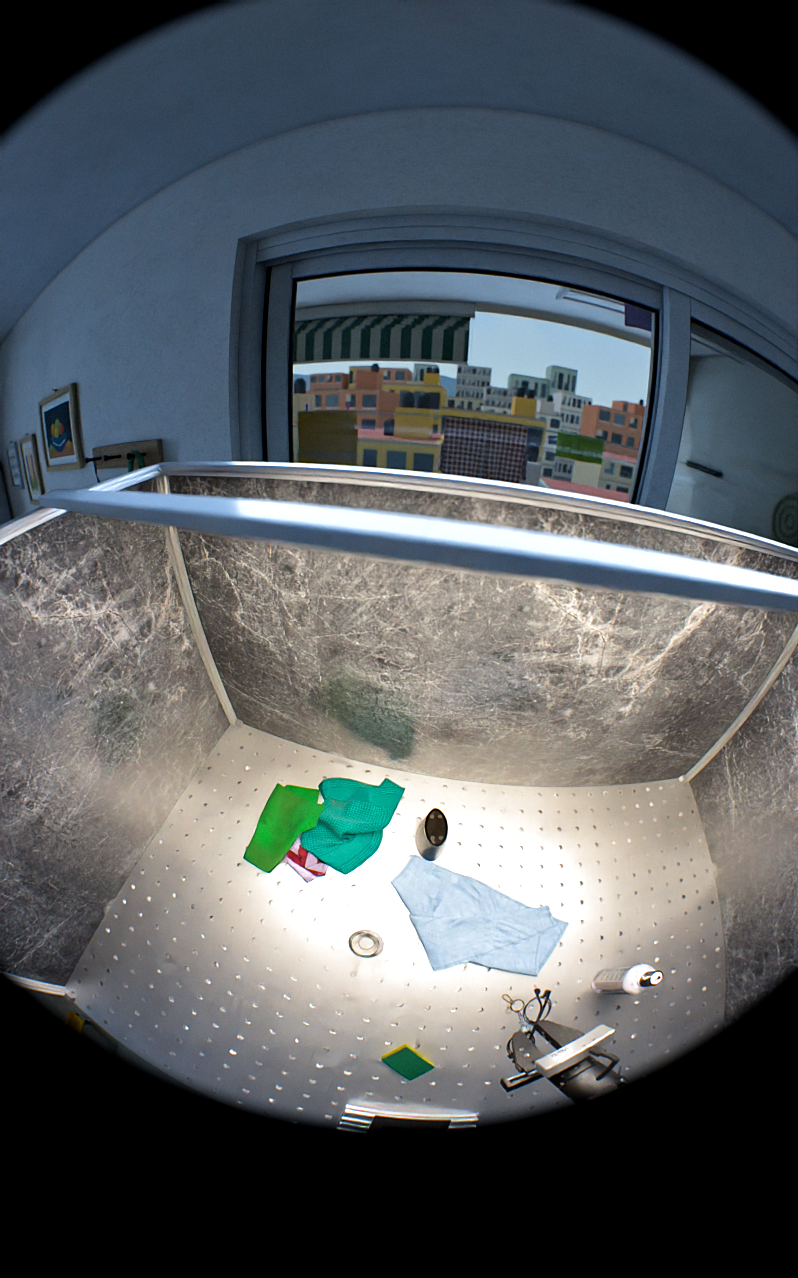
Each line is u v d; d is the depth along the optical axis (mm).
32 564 270
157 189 334
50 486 857
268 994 179
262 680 695
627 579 162
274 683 688
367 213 392
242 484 492
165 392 597
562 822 572
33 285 409
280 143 297
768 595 136
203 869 411
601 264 384
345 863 493
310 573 533
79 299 504
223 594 605
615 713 529
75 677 342
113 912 210
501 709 575
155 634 542
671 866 362
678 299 347
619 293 406
